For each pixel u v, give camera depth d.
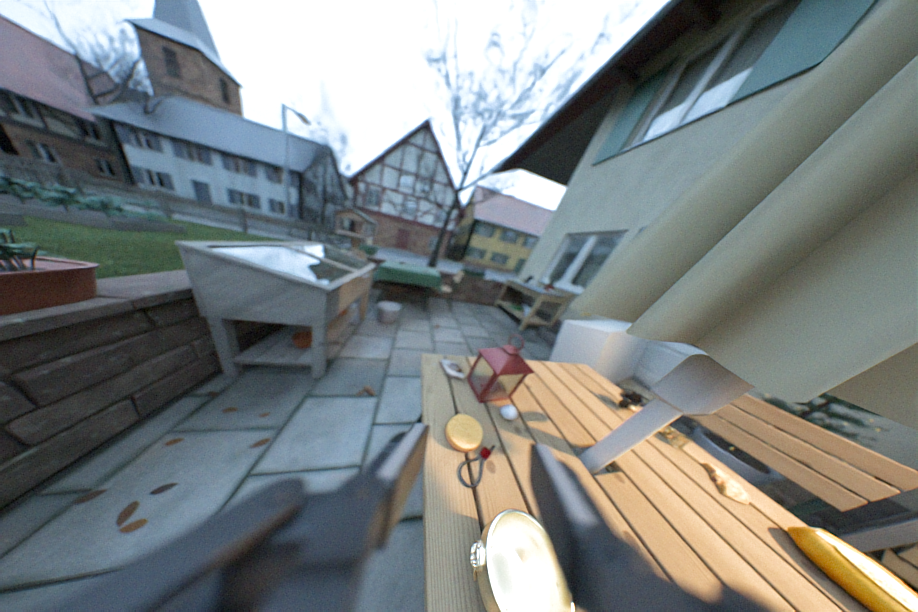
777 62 1.519
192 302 0.846
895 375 0.151
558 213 3.649
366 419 0.994
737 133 1.656
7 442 0.500
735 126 1.678
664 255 0.273
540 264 3.790
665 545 0.299
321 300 0.909
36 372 0.513
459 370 0.594
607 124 3.045
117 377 0.675
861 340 0.125
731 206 0.236
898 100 0.136
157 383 0.798
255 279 0.812
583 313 2.503
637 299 0.300
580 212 3.132
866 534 0.746
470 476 0.342
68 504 0.549
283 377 1.133
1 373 0.466
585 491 0.060
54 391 0.545
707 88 2.079
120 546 0.504
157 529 0.541
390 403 1.121
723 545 0.316
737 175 0.228
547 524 0.058
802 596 0.277
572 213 3.298
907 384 0.145
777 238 0.178
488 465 0.357
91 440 0.649
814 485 0.537
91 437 0.647
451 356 0.696
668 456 0.470
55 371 0.537
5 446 0.498
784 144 0.209
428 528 0.260
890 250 0.135
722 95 1.963
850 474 0.509
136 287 0.709
